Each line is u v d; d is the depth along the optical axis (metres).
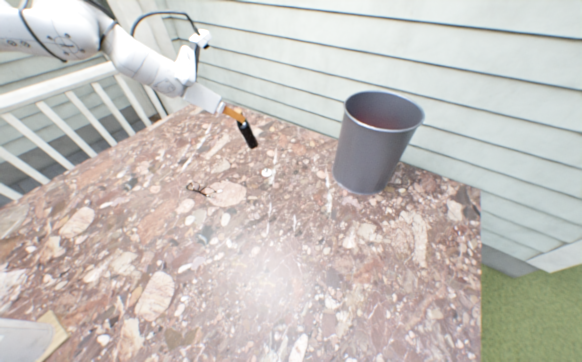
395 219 0.746
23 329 0.466
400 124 0.760
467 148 0.931
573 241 0.941
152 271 0.634
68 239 0.706
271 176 0.892
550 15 0.584
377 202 0.797
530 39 0.636
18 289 0.604
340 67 0.998
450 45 0.739
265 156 0.978
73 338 0.526
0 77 1.546
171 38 1.442
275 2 0.960
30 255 0.671
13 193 1.093
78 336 0.529
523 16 0.610
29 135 1.058
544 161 0.815
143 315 0.558
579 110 0.674
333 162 0.946
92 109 2.073
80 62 1.871
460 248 0.673
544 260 1.073
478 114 0.830
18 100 0.974
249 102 1.526
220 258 0.659
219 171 0.915
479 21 0.661
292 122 1.433
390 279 0.613
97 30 0.332
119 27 0.357
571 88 0.657
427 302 0.572
